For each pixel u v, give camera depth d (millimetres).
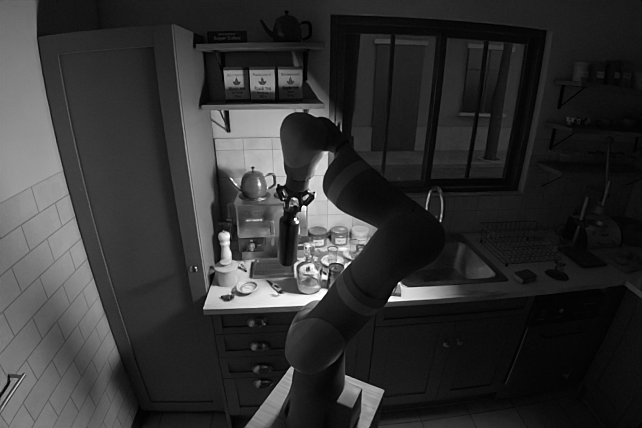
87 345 1344
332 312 849
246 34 1398
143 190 1303
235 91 1520
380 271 711
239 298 1457
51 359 1103
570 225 1925
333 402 1001
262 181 1587
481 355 1687
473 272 1814
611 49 1654
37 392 1003
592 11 1569
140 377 1685
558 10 1568
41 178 1110
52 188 1172
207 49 1347
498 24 1632
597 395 1670
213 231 1667
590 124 1818
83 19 1333
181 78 1191
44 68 1089
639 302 1455
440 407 1905
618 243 1827
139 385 1709
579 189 1980
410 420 1835
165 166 1272
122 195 1304
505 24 1612
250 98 1567
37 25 1041
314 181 1845
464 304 1538
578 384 1962
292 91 1543
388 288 748
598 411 1702
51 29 1123
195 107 1384
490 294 1467
